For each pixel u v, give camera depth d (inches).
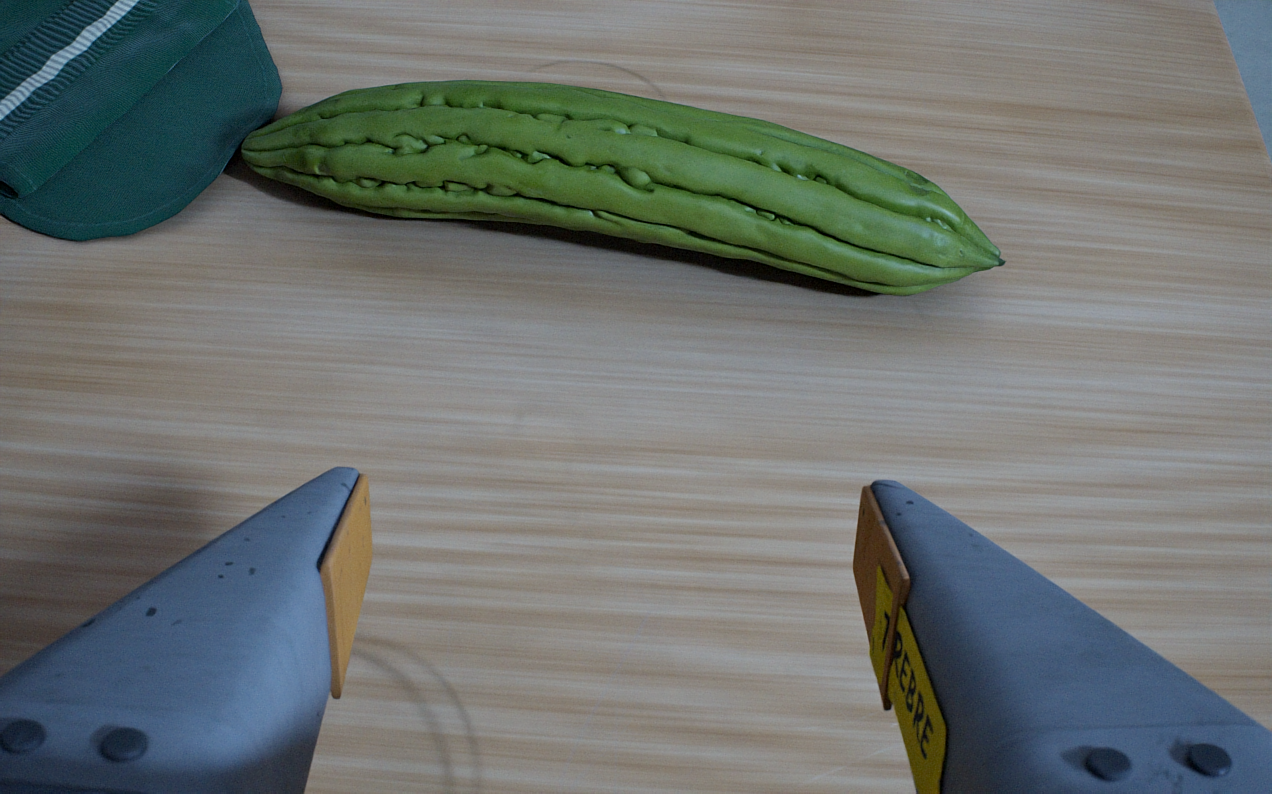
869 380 13.26
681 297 13.78
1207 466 12.79
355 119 13.43
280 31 16.05
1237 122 15.80
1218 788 4.79
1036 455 12.80
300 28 16.09
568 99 13.21
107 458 12.37
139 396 12.81
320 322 13.43
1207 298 14.08
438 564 11.88
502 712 11.09
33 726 4.85
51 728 4.89
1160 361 13.54
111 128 14.84
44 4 15.98
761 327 13.59
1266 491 12.64
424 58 15.81
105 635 5.56
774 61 16.00
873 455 12.74
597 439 12.73
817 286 13.94
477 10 16.37
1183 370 13.48
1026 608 6.09
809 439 12.82
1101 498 12.53
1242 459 12.85
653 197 12.98
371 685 11.17
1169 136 15.57
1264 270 14.36
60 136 14.41
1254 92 30.42
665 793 10.73
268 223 14.19
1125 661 5.63
